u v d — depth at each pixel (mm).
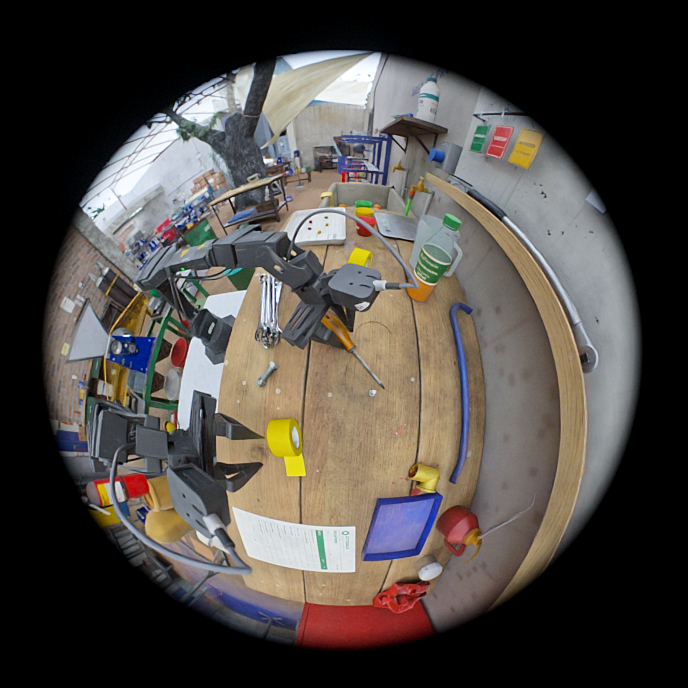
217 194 2760
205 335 427
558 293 67
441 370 315
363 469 254
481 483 209
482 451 242
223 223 2430
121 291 1012
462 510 165
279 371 319
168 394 880
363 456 263
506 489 127
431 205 478
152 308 652
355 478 247
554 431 78
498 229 125
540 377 138
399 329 348
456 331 330
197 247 155
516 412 187
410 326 350
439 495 199
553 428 82
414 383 308
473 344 335
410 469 245
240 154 1178
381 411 292
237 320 363
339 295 166
